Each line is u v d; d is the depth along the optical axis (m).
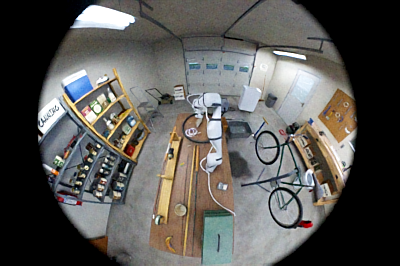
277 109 2.426
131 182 1.100
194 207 0.476
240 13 0.485
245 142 1.700
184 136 1.041
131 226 0.472
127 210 0.676
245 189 1.003
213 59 2.364
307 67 0.709
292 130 1.481
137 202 0.843
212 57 2.316
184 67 2.687
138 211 0.724
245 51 1.939
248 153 1.495
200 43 1.981
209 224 0.278
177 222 0.372
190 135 1.049
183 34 1.702
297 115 1.462
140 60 1.660
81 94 0.364
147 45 1.703
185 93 3.573
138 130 1.996
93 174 0.565
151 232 0.264
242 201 0.865
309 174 0.522
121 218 0.516
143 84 2.064
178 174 0.701
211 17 0.761
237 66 2.430
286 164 1.097
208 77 2.924
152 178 1.224
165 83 3.200
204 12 0.609
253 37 1.351
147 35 1.168
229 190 0.560
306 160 0.802
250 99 2.094
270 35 0.829
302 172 0.797
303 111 1.218
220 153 0.490
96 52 0.434
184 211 0.438
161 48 2.069
